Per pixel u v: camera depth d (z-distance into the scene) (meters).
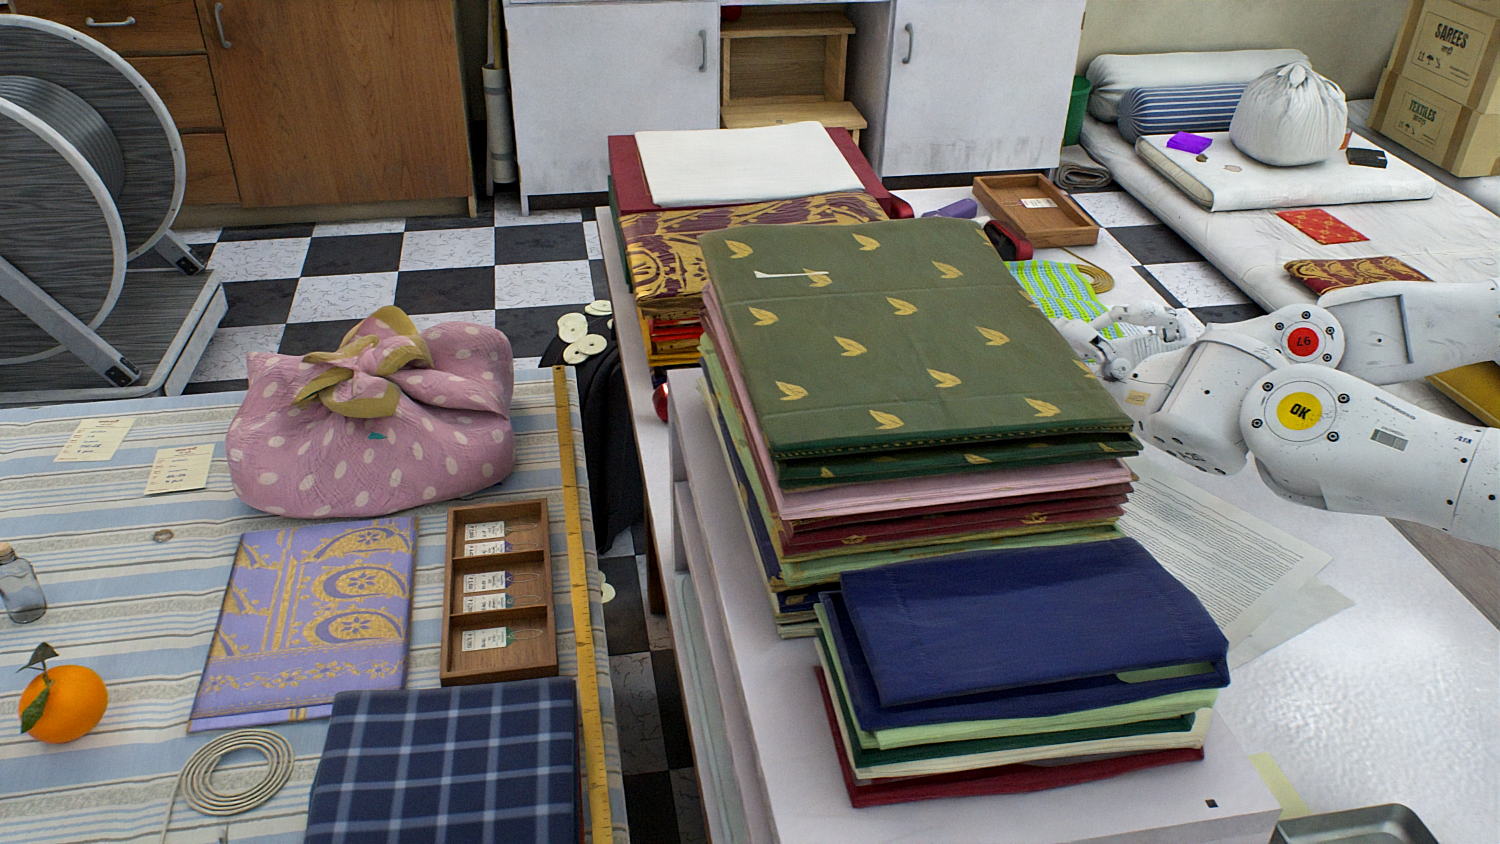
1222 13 3.993
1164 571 0.651
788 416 0.669
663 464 1.191
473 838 1.063
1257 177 3.400
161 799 1.154
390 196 3.316
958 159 3.563
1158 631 0.613
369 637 1.330
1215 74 3.878
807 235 0.861
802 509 0.651
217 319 2.719
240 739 1.212
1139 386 0.979
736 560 0.764
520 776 1.119
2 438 1.662
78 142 2.361
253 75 3.074
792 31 3.514
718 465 0.851
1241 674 0.963
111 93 2.459
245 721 1.227
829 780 0.618
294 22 3.023
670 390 0.946
